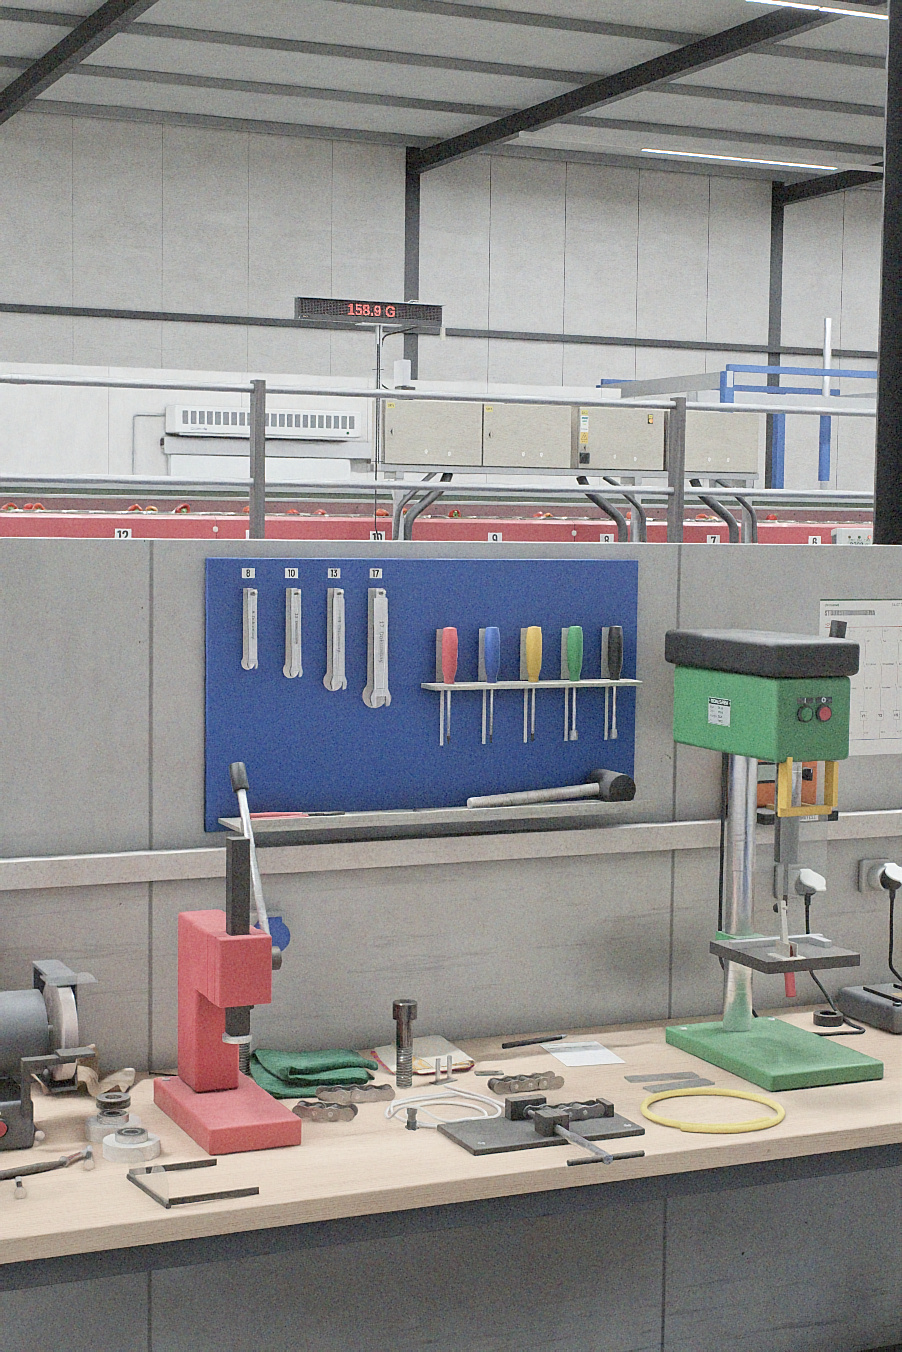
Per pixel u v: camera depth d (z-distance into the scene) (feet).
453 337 78.806
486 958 11.972
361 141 76.546
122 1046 11.112
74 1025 9.842
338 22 58.189
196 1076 10.263
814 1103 10.708
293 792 11.365
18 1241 8.595
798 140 74.800
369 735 11.525
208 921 10.244
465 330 78.756
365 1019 11.686
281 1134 9.829
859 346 86.388
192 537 37.824
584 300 80.974
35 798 10.818
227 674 11.158
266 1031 11.446
